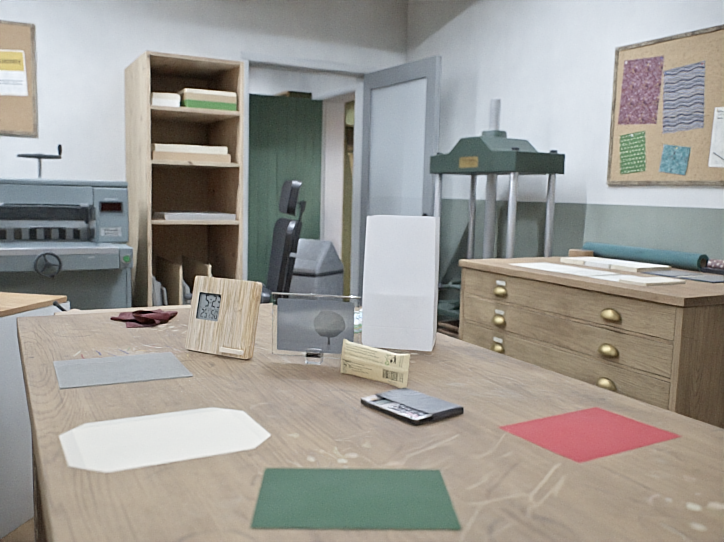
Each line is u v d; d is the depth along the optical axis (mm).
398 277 1472
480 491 783
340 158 6954
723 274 2937
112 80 4419
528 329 2930
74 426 958
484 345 3199
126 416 1005
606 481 819
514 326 3009
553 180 3698
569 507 748
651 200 3415
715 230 3117
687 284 2588
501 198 4425
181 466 831
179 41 4582
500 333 3095
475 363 1375
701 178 3157
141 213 4066
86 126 4379
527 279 2926
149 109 3851
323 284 5019
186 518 701
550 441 947
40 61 4218
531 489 791
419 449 906
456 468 846
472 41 4641
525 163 3551
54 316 1747
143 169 3970
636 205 3496
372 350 1215
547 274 2803
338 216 7017
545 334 2840
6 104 4150
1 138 4169
